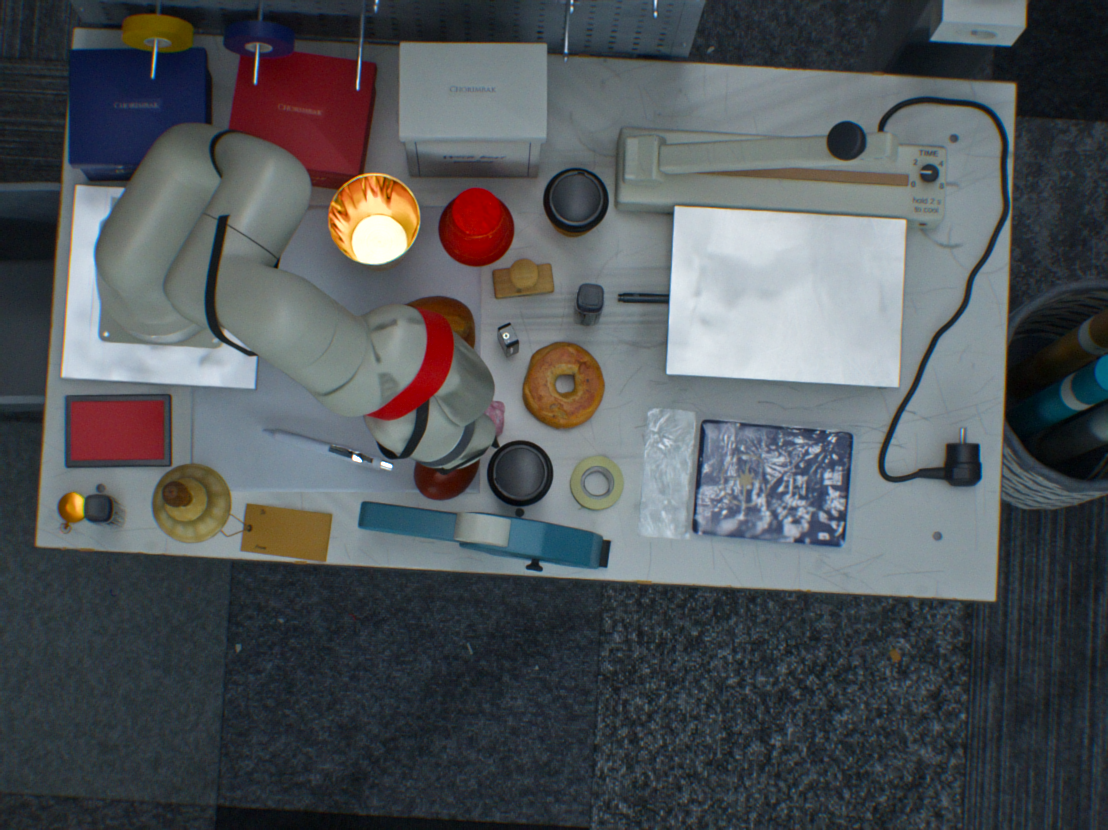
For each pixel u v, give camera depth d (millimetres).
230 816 3839
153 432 2973
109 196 2999
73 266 2991
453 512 2984
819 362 2943
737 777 3858
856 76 3038
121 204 2726
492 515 2876
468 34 3022
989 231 3025
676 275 2949
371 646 3865
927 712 3872
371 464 2974
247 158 2561
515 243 3013
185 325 2912
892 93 3037
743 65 3039
